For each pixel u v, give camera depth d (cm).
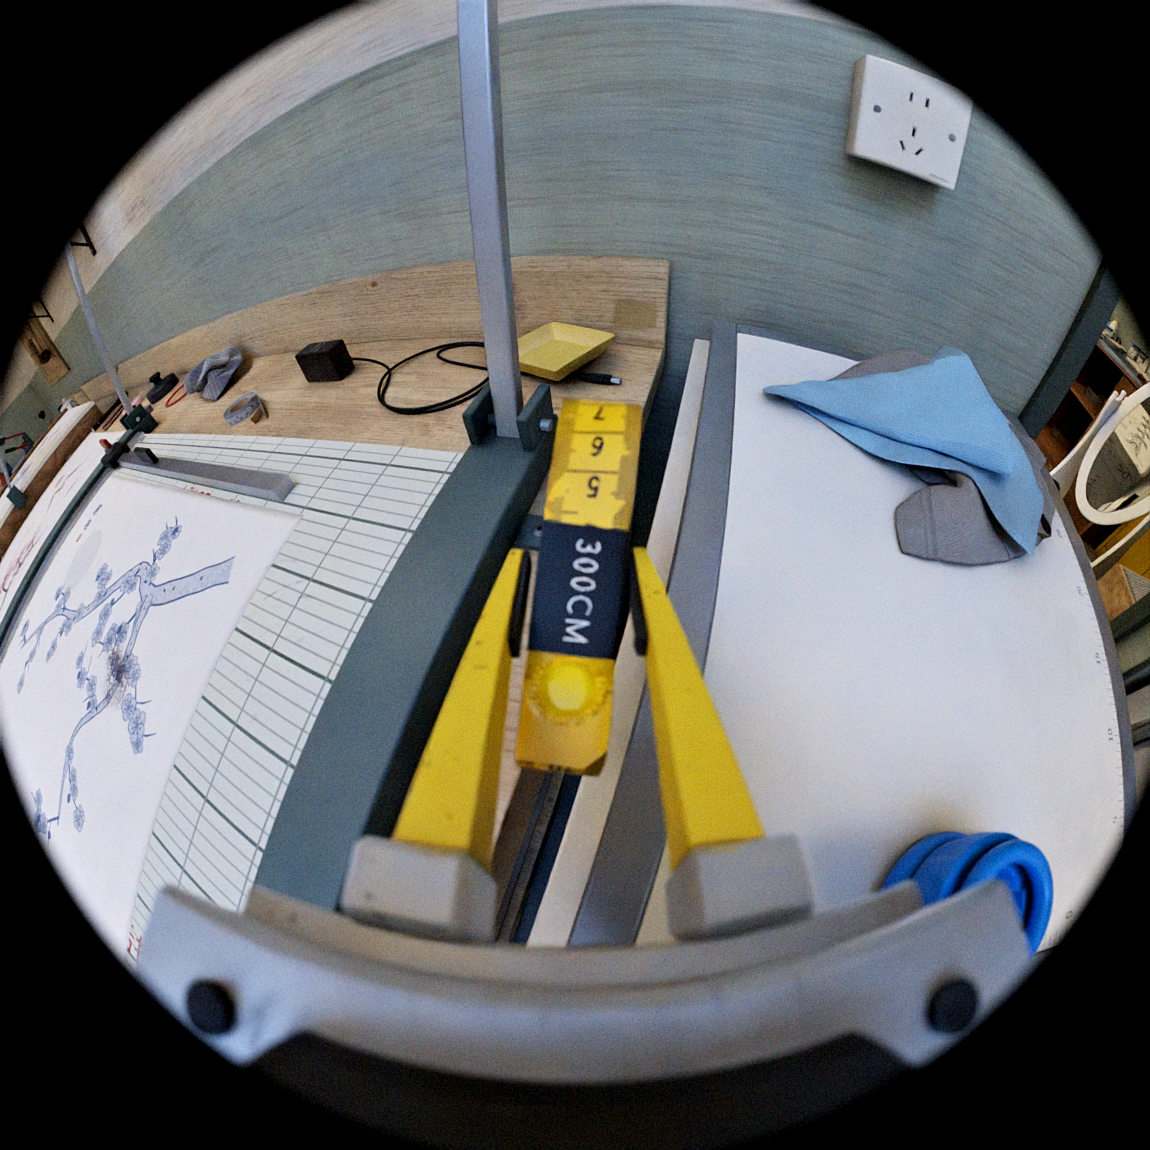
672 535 22.6
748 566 17.8
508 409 25.0
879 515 18.9
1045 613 14.5
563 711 8.8
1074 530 17.2
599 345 33.7
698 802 5.1
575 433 9.8
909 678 14.1
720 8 10.6
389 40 14.7
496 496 23.7
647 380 34.6
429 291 37.9
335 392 39.0
